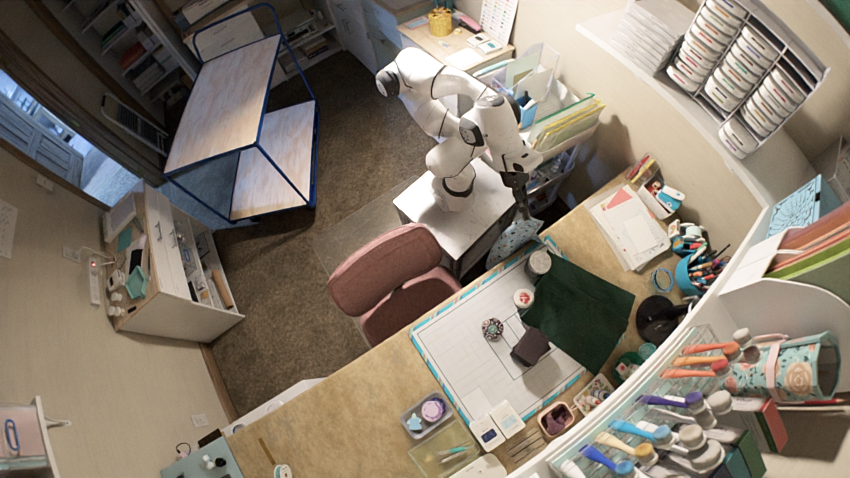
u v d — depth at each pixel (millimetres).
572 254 1043
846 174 294
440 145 989
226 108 1356
